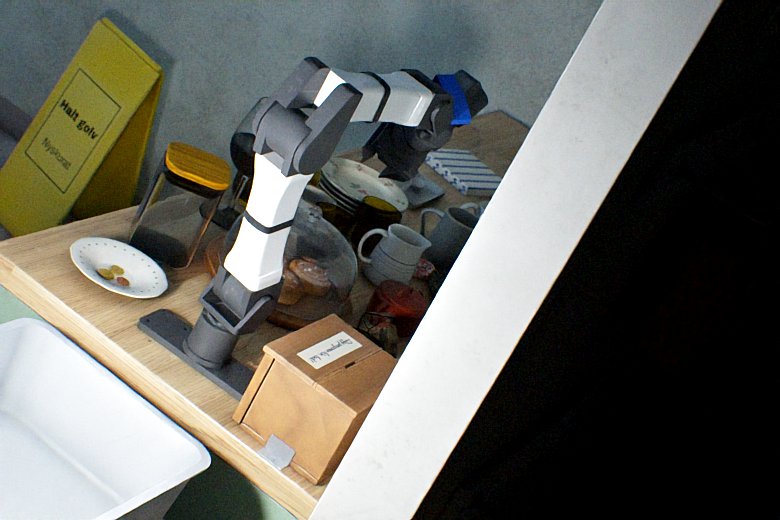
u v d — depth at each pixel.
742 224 2.146
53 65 4.415
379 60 3.947
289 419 1.953
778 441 3.647
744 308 2.179
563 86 1.581
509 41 3.779
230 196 2.599
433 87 2.069
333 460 1.952
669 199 1.963
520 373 1.802
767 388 3.637
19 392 1.967
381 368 2.035
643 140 1.566
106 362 2.038
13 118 4.514
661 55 1.530
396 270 2.542
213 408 2.001
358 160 3.025
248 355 2.162
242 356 2.152
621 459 3.753
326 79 1.924
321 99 1.930
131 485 1.911
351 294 2.487
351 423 1.915
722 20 1.542
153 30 4.241
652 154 1.677
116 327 2.063
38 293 2.070
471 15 3.812
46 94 4.445
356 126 4.010
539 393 2.015
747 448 3.685
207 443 1.986
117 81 3.909
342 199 2.716
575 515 3.607
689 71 1.555
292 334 2.002
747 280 2.091
